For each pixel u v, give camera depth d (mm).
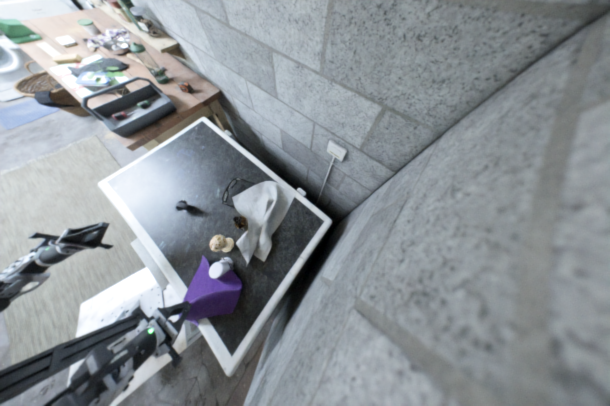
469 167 239
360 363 190
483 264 139
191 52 1127
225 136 1060
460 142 318
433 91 398
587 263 101
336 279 455
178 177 924
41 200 1726
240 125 1484
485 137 257
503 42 301
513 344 104
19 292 587
